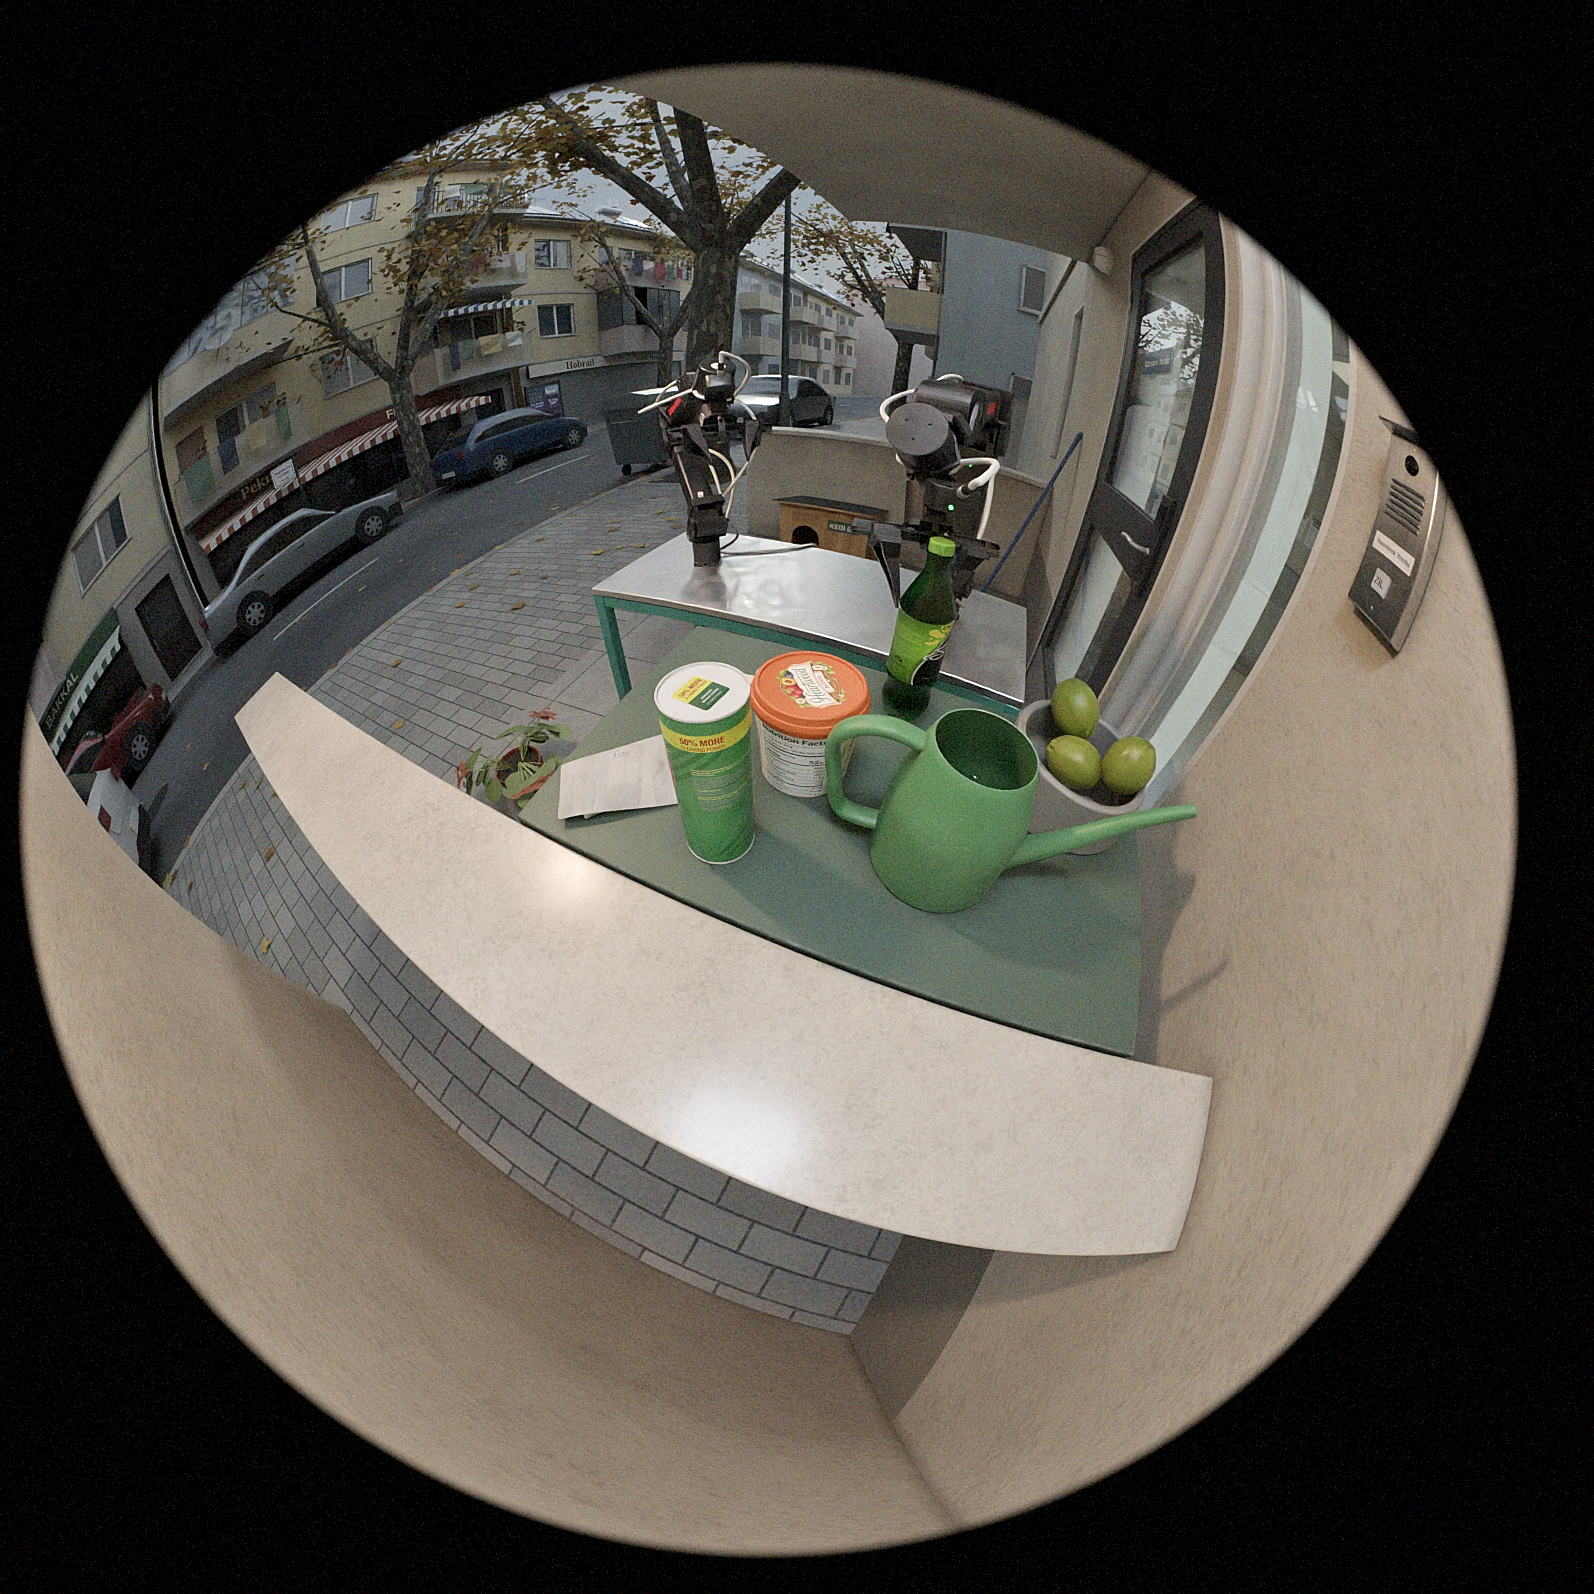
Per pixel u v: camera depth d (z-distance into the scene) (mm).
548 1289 424
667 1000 357
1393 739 118
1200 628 604
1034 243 760
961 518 618
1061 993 346
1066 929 385
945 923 394
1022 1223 228
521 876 423
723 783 342
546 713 1551
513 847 444
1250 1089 208
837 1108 304
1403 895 92
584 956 377
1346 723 190
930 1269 558
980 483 286
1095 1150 256
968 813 309
